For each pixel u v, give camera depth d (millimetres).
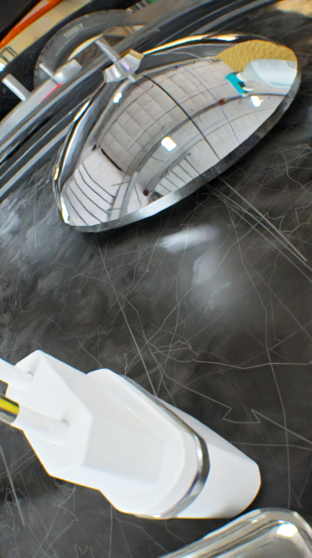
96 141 200
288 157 161
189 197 190
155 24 413
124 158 183
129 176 182
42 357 75
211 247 159
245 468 86
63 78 725
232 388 116
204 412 117
